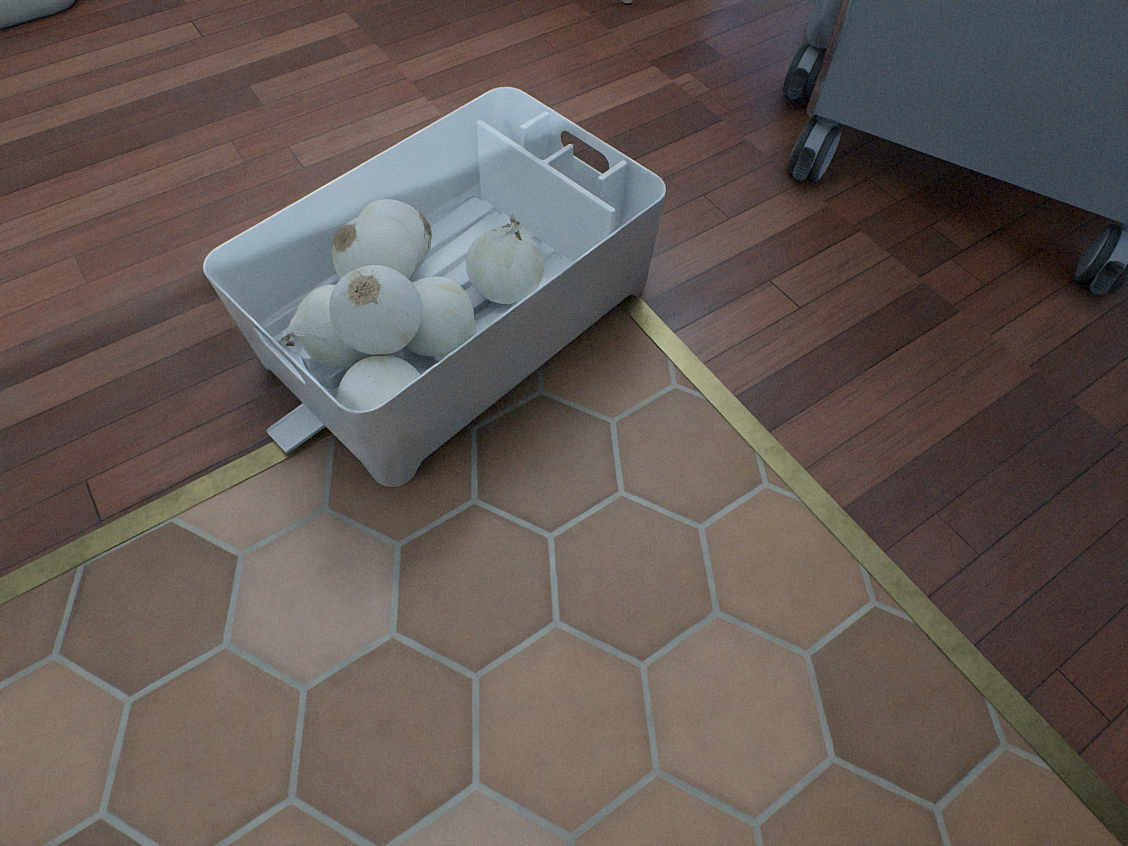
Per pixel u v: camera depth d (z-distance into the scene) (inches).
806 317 34.10
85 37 45.56
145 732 24.16
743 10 48.16
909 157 40.36
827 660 25.69
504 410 31.12
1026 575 27.46
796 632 26.20
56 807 22.96
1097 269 33.61
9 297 34.14
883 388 31.98
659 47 45.76
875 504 28.96
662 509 28.73
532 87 43.37
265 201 37.84
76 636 25.81
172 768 23.59
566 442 30.31
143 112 41.64
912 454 30.21
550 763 23.81
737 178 39.25
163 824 22.75
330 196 30.25
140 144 40.14
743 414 31.09
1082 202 32.85
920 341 33.41
